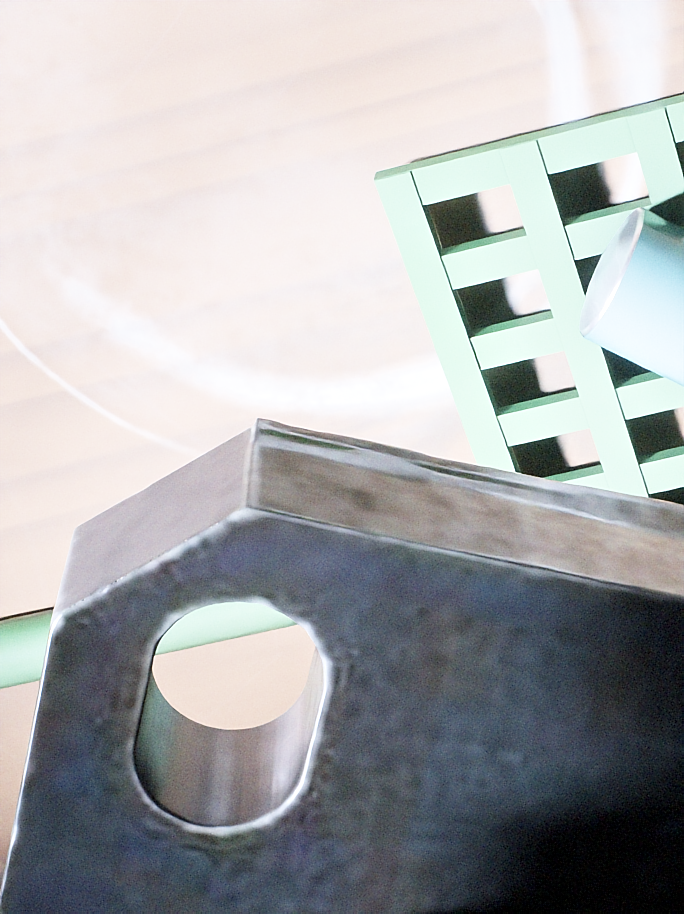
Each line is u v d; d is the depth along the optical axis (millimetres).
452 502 131
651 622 129
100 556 129
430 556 126
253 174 258
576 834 135
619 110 253
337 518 125
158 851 133
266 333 269
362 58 250
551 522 133
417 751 132
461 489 133
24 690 299
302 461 130
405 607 127
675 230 247
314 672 137
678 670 131
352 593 127
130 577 125
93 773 130
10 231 263
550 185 253
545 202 254
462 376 266
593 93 252
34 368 273
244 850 134
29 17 249
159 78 252
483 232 261
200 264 265
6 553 287
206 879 134
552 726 132
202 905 135
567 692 131
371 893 136
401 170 253
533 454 277
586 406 268
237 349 270
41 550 287
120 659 127
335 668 129
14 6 249
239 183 259
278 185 259
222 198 260
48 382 274
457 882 136
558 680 130
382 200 254
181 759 137
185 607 126
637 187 258
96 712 128
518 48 249
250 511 124
